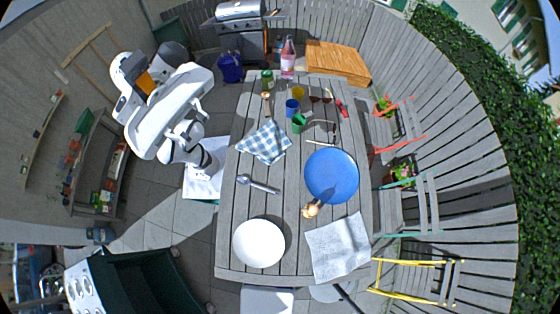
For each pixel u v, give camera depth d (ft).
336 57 6.169
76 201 1.916
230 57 5.251
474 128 1.358
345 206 2.044
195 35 6.631
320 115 2.650
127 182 4.465
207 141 3.064
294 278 1.651
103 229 2.839
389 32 3.901
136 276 2.111
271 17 4.225
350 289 3.082
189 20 5.457
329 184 2.166
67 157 1.587
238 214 2.009
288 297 2.257
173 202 4.300
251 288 2.374
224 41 5.116
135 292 1.648
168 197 4.356
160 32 4.257
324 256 1.757
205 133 5.321
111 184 3.658
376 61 5.591
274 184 2.180
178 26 4.754
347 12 5.014
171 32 4.652
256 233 1.867
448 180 2.207
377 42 5.058
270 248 1.789
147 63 0.428
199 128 1.821
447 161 2.295
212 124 5.471
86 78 1.895
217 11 3.768
